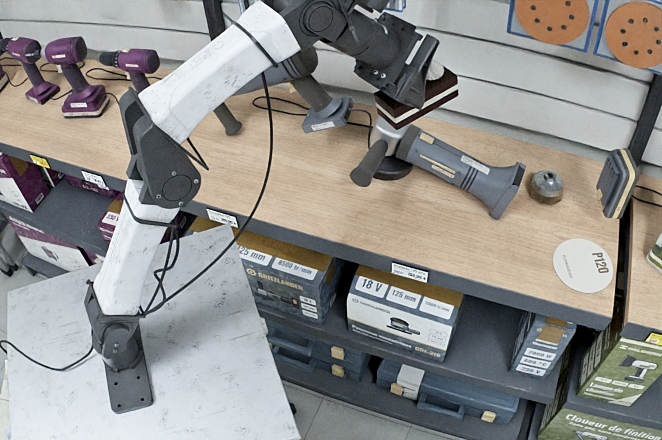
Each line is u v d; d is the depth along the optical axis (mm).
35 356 844
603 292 901
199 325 876
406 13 1065
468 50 1070
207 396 792
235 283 927
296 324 1357
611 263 939
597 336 1118
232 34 589
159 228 678
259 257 1276
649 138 1017
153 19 1341
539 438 1442
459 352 1260
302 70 1023
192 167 621
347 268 1430
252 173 1158
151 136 563
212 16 1228
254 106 1311
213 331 867
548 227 1009
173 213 666
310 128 1126
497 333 1284
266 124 1262
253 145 1217
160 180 607
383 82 727
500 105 1135
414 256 990
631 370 996
